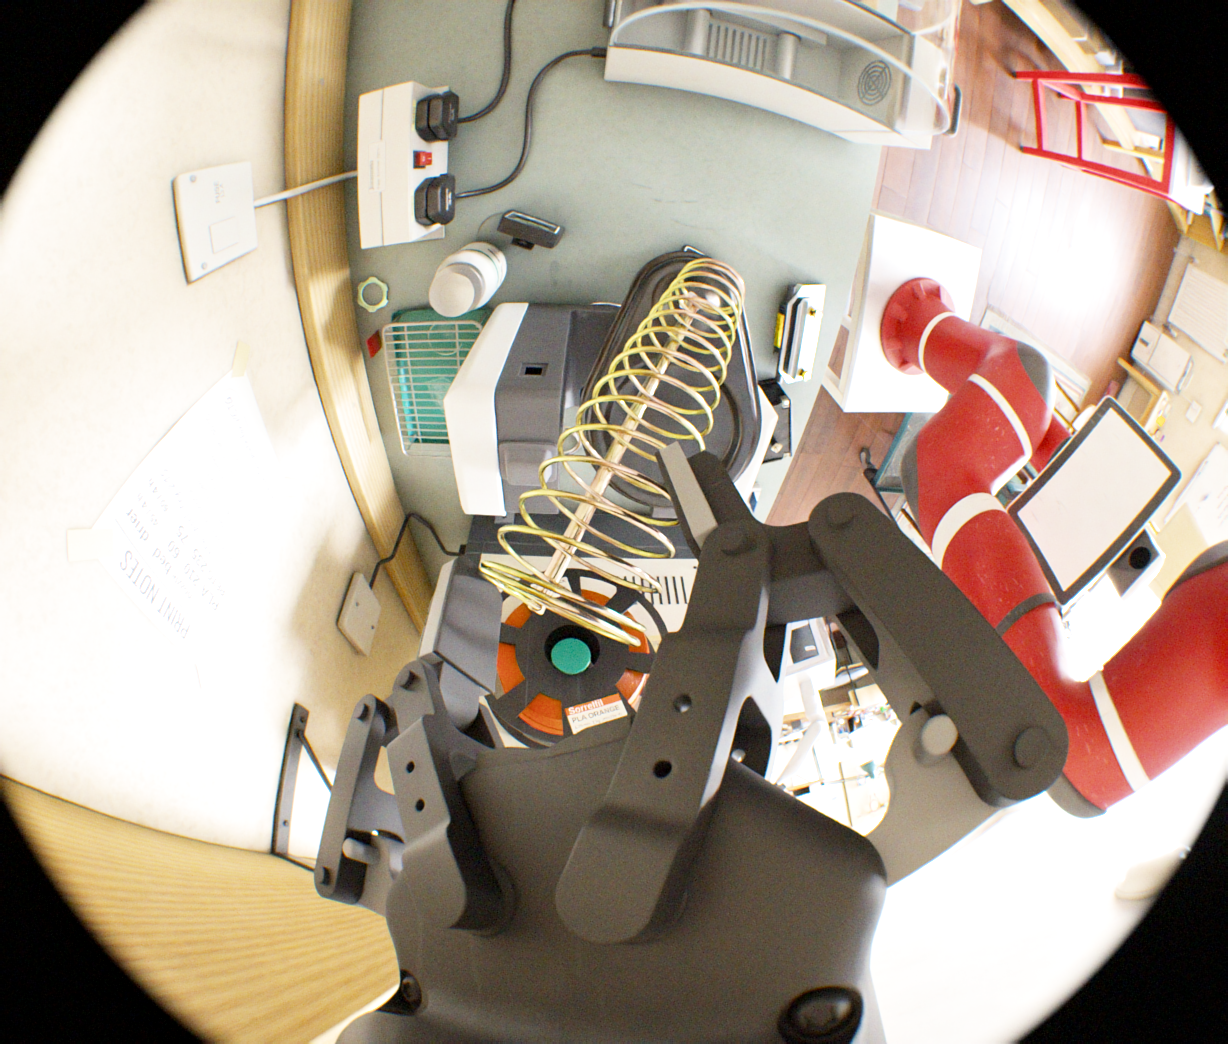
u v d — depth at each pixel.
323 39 0.132
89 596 0.087
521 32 0.204
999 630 0.217
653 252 0.396
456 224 0.358
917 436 0.432
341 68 0.182
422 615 0.722
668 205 0.358
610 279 0.417
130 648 0.116
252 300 0.237
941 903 0.906
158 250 0.111
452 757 0.068
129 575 0.125
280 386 0.310
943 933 0.607
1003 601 0.226
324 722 0.364
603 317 0.406
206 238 0.147
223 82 0.081
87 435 0.088
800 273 0.406
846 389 0.709
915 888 1.329
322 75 0.165
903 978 0.447
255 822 0.185
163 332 0.141
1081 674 1.561
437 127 0.217
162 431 0.159
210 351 0.199
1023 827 1.154
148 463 0.146
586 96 0.268
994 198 0.802
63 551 0.070
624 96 0.269
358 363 0.442
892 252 0.501
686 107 0.277
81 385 0.078
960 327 0.450
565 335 0.346
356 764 0.071
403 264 0.380
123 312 0.099
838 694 2.981
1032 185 0.677
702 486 0.094
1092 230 0.663
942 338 0.482
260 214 0.205
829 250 0.382
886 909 1.222
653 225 0.375
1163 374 0.753
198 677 0.180
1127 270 0.686
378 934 0.108
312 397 0.375
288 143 0.188
